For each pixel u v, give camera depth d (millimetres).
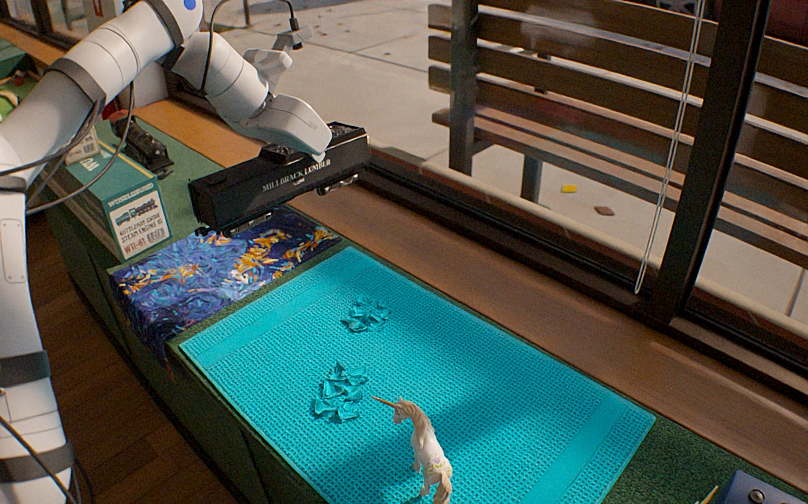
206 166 1409
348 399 781
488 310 940
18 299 377
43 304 1835
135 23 527
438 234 1130
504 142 1477
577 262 1011
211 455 1181
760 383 774
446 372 825
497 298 965
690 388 779
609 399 769
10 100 2454
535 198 1947
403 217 1184
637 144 1188
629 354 845
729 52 620
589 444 708
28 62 2881
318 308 947
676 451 690
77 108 484
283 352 862
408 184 1252
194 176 1365
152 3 538
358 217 1187
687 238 780
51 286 1923
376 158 1373
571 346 865
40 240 2188
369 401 782
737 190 1060
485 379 811
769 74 913
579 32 1172
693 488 639
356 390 797
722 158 699
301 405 775
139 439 1379
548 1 1180
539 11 1208
